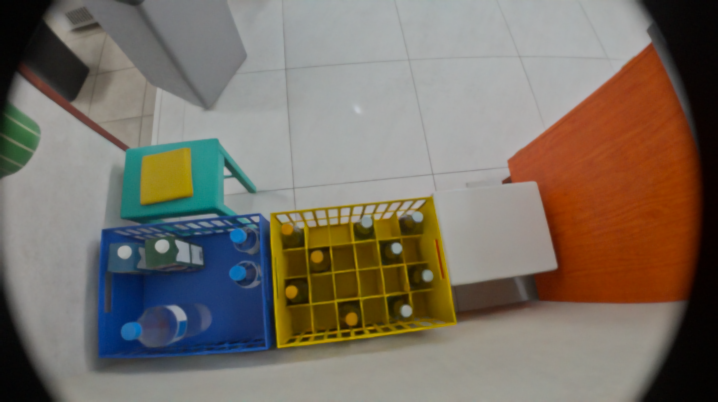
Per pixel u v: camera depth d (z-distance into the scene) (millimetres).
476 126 1392
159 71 1184
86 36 1489
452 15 1569
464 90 1442
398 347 705
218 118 1365
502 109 1421
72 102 1375
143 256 740
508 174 1334
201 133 1343
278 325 690
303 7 1551
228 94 1399
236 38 1299
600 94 745
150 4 831
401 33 1522
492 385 385
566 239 941
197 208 796
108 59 1445
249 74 1431
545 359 446
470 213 945
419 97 1422
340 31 1513
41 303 539
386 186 1302
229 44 1275
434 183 1313
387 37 1512
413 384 441
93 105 1372
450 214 942
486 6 1600
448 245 916
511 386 369
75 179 689
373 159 1333
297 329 905
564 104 1445
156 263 699
